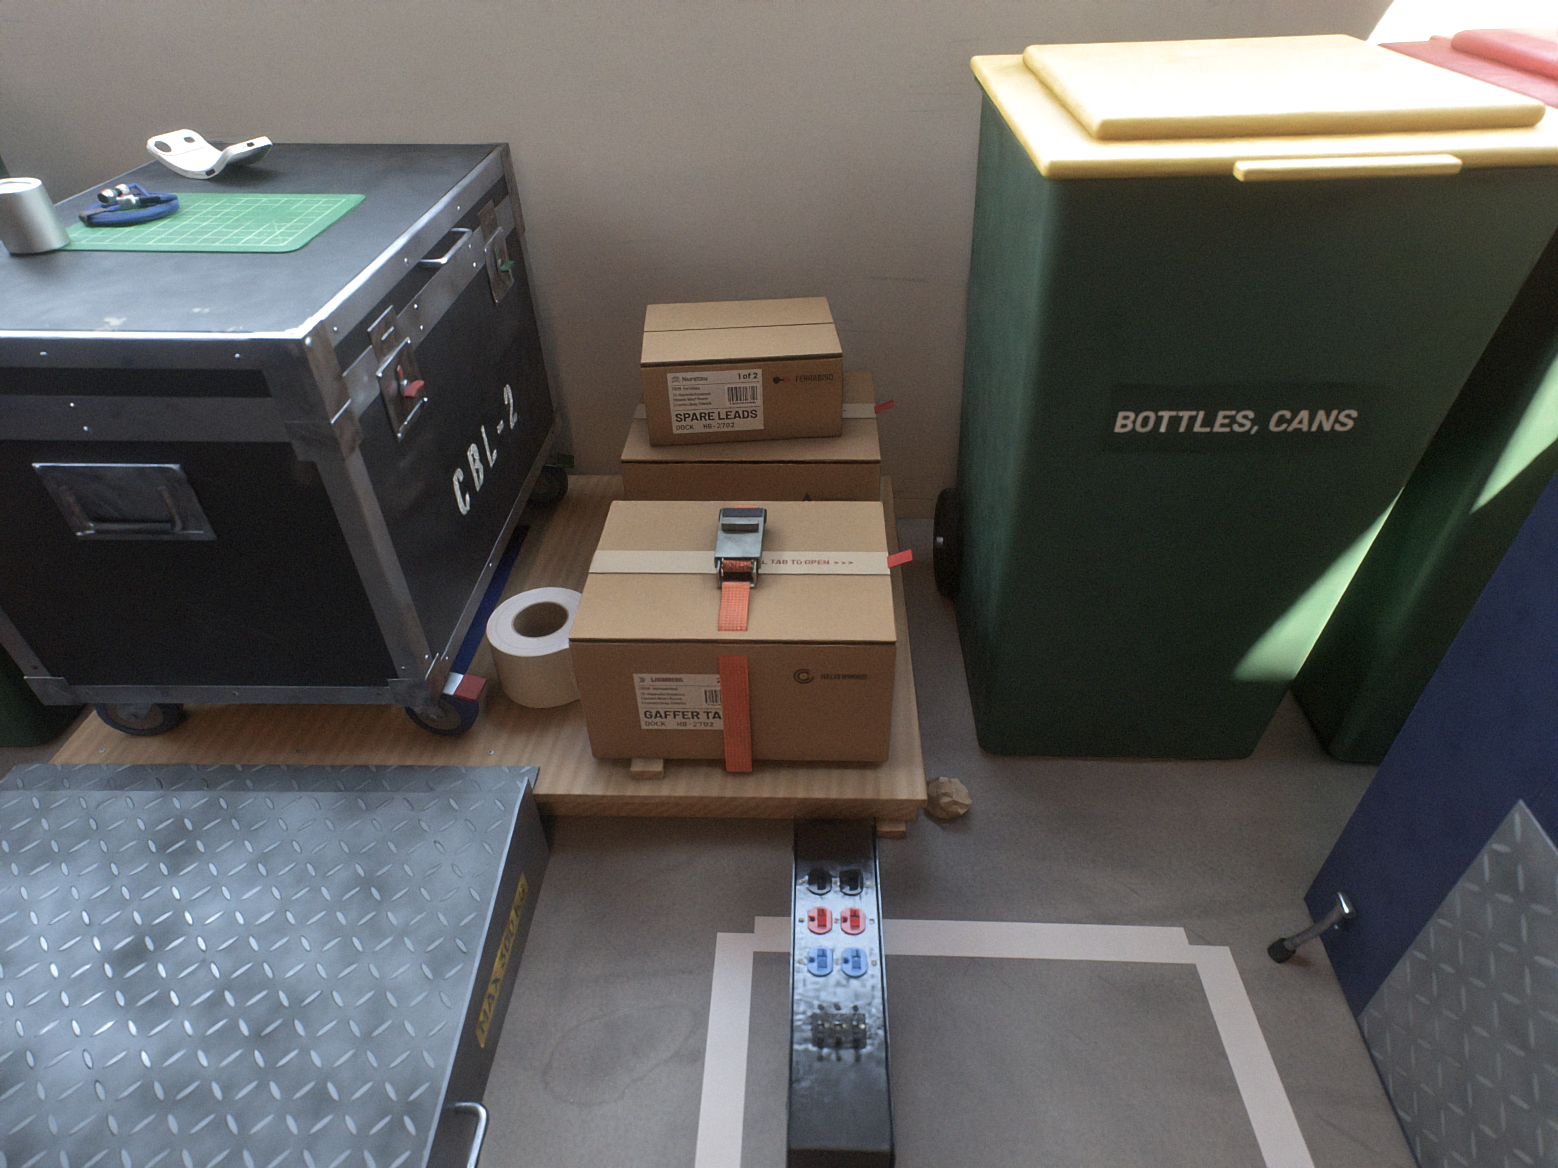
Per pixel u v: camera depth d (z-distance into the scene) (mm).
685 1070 1064
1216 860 1271
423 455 1138
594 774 1246
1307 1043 1080
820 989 1027
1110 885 1242
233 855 1168
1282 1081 1048
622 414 1800
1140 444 1040
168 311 917
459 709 1259
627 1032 1099
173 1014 1038
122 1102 979
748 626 1117
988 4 1365
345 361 952
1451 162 801
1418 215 872
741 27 1392
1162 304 933
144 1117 969
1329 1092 1039
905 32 1389
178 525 992
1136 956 1162
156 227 1116
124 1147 951
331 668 1138
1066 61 1085
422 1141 944
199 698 1176
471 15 1396
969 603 1474
